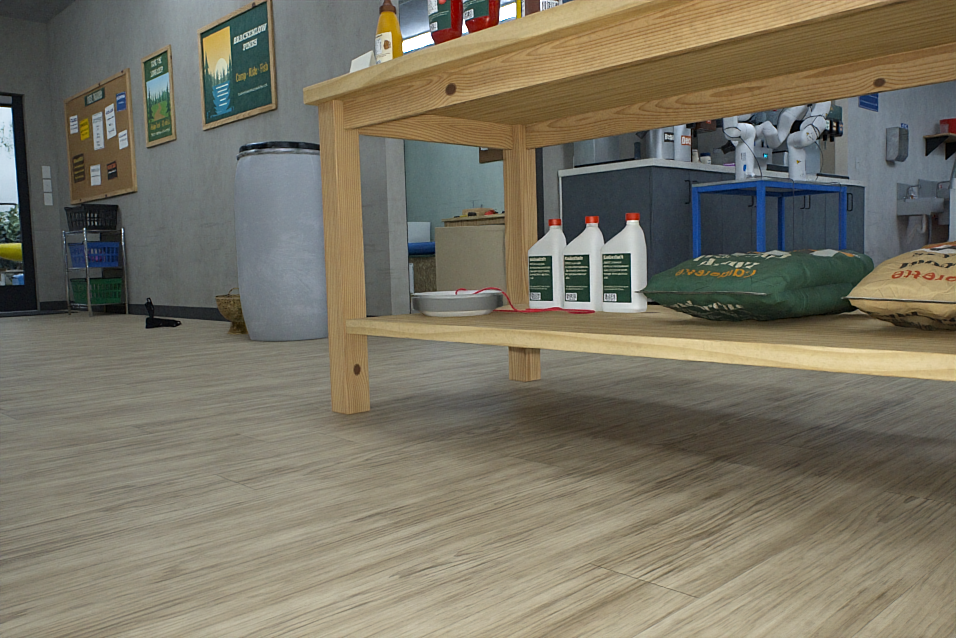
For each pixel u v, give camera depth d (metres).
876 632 0.783
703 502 1.206
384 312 4.220
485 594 0.899
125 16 6.359
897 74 1.643
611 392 2.194
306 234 3.910
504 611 0.855
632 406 1.983
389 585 0.933
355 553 1.039
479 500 1.250
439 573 0.964
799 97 1.791
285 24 4.697
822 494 1.227
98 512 1.248
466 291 2.113
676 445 1.568
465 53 1.556
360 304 2.001
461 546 1.052
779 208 5.037
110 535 1.138
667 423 1.773
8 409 2.219
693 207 4.442
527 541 1.063
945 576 0.910
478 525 1.133
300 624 0.839
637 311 1.896
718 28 1.229
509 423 1.824
